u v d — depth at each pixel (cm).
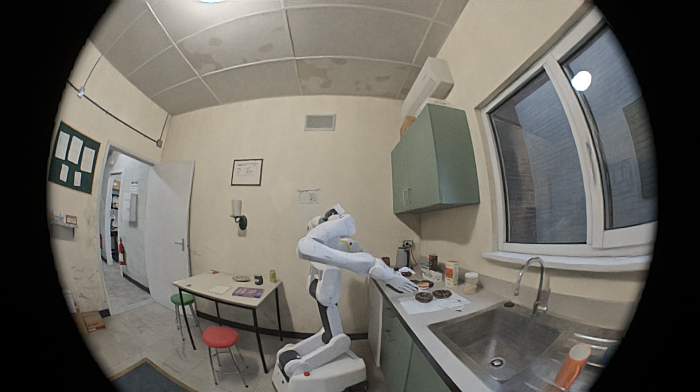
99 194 69.5
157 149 178.3
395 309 86.2
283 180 199.3
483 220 103.3
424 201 125.6
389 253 195.9
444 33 114.8
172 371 52.0
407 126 170.0
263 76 172.5
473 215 114.2
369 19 111.6
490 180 99.3
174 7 46.9
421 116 126.2
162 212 166.0
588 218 32.6
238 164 196.5
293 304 178.9
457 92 123.7
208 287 122.0
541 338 31.7
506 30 55.8
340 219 97.8
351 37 131.9
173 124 197.8
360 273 89.1
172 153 191.3
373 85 200.8
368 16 108.6
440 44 128.7
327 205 198.9
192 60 116.7
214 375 70.6
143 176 180.0
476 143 109.4
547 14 22.5
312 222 134.7
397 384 73.1
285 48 138.5
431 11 94.9
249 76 167.8
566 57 28.3
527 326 42.0
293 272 184.9
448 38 117.2
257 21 100.7
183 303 106.7
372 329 154.4
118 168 172.6
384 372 101.9
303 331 174.1
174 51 93.2
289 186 198.8
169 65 106.6
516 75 65.2
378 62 163.3
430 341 51.9
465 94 113.9
